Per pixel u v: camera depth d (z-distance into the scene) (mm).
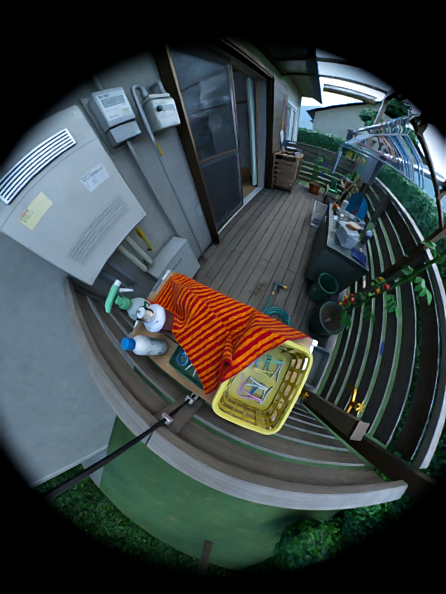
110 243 425
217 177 1051
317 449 269
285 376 313
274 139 1075
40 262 192
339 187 1651
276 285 1319
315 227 1593
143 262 895
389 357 387
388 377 336
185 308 364
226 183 1227
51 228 140
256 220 1718
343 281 1011
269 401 302
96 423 677
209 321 355
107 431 835
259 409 298
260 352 273
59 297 351
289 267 1407
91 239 324
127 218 437
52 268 268
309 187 2085
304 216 1692
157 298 442
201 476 109
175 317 341
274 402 288
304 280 1356
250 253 1520
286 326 353
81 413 510
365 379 498
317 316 989
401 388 227
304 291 1298
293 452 248
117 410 157
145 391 282
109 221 362
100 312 499
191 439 205
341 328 891
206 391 297
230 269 1475
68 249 243
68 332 445
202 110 312
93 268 394
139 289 975
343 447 272
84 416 537
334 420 339
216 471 114
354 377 605
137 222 500
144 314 239
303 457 222
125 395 178
